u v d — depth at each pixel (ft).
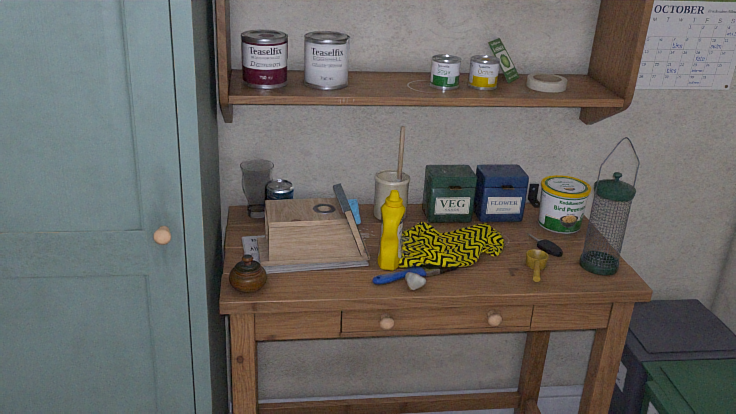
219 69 5.424
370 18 6.191
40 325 4.902
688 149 7.140
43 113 4.297
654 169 7.188
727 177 7.337
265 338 5.548
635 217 7.401
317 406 7.644
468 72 6.510
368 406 7.733
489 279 5.710
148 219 4.662
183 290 4.917
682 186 7.314
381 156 6.750
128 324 4.987
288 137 6.553
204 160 4.896
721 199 7.441
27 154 4.390
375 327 5.628
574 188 6.437
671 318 7.409
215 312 5.820
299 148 6.612
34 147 4.377
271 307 5.299
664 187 7.292
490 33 6.382
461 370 7.964
